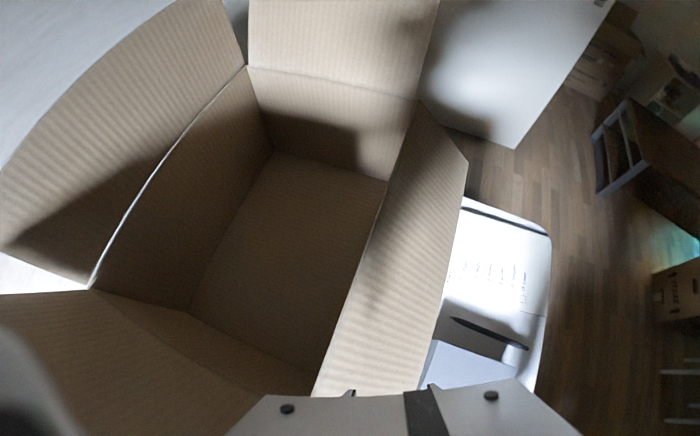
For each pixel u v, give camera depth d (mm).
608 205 1383
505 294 391
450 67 1190
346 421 83
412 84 291
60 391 80
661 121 1184
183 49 223
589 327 1060
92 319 150
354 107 343
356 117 359
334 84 318
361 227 434
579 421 866
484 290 393
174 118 247
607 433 824
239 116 357
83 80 140
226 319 359
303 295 383
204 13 226
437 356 316
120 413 93
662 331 1032
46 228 141
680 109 1497
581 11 721
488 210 463
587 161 1530
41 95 138
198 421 118
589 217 1334
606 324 1064
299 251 412
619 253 1241
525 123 1308
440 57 1160
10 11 82
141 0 189
